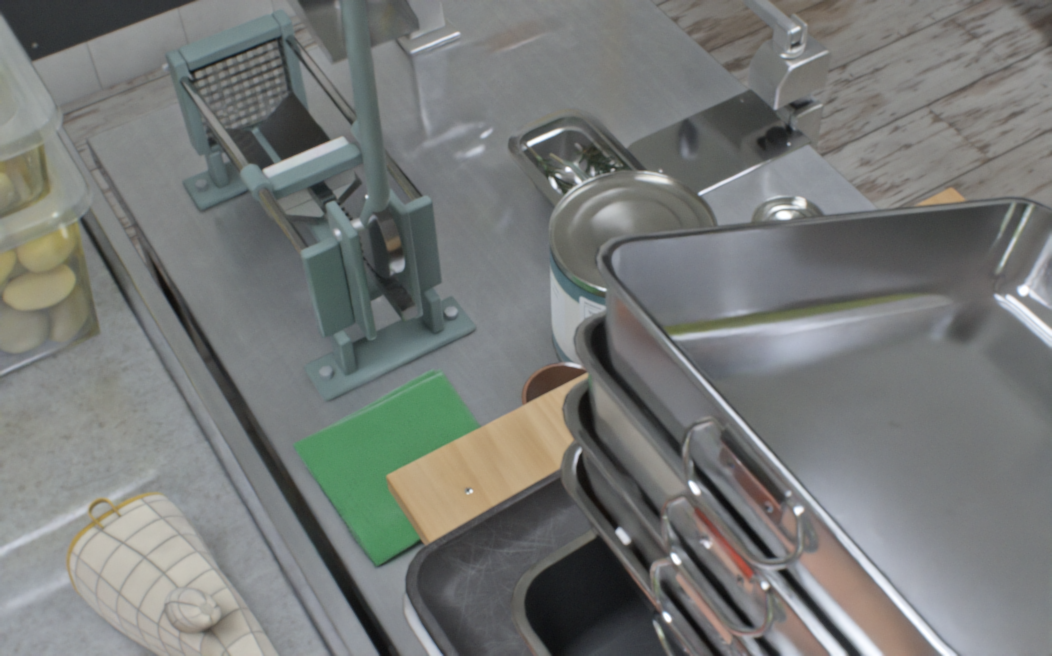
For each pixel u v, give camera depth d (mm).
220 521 1304
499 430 1194
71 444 1363
